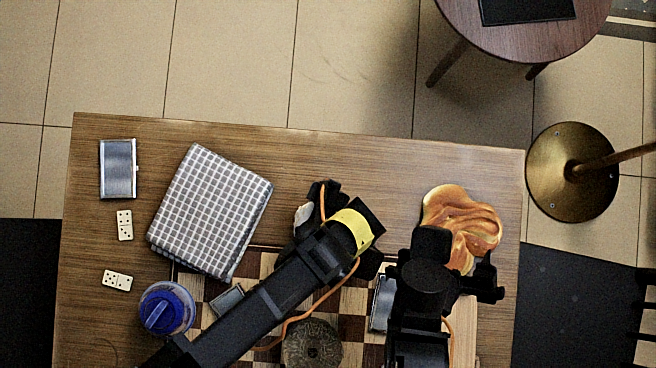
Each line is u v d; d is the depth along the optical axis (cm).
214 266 135.9
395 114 221.1
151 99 219.7
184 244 137.4
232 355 102.0
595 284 173.5
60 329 141.7
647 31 224.4
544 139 220.3
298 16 222.5
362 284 143.8
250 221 136.7
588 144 220.2
